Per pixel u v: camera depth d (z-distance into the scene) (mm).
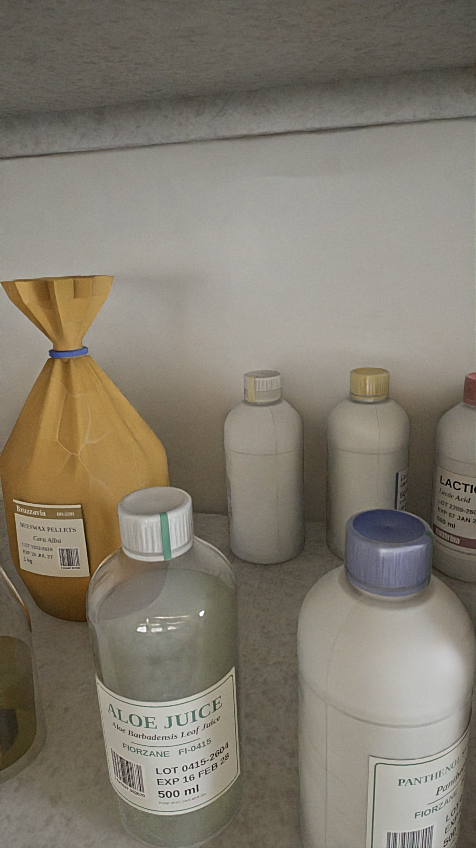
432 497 500
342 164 516
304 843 268
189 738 257
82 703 373
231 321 584
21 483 420
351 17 336
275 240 549
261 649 416
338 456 499
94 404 429
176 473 652
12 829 293
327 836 245
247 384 498
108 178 567
